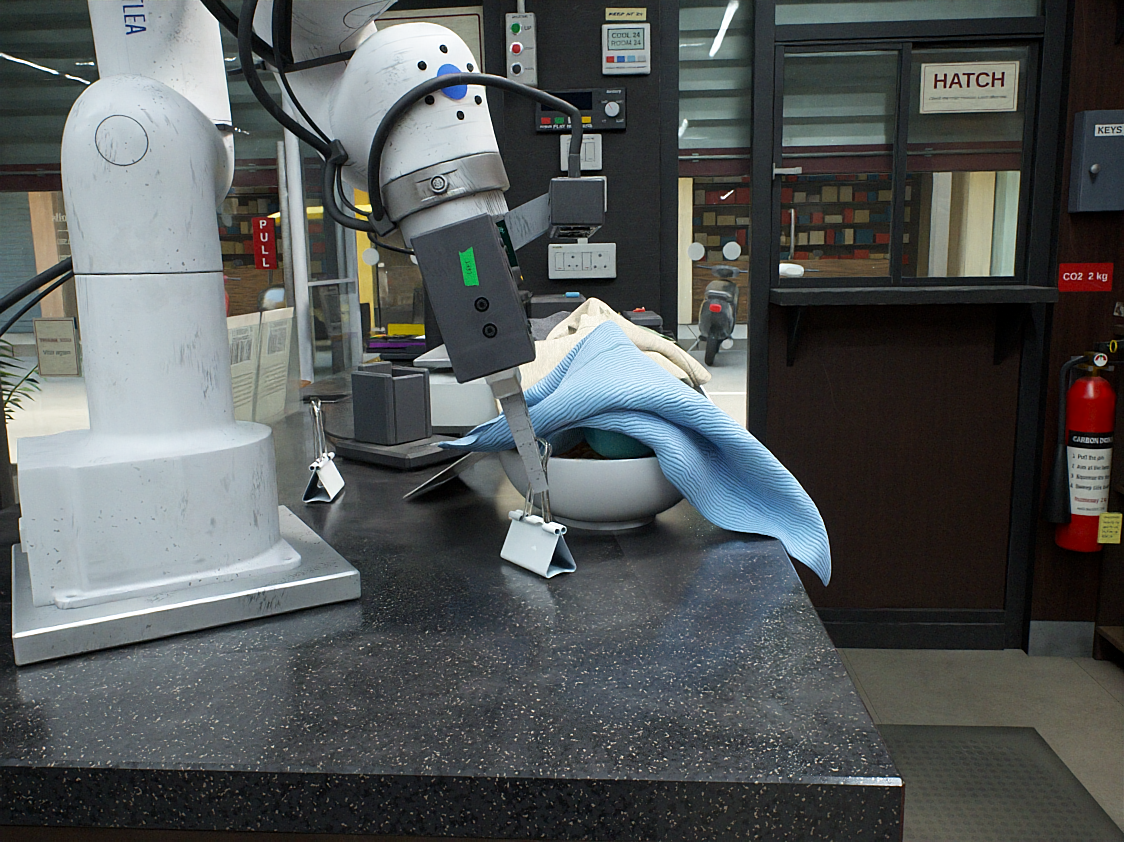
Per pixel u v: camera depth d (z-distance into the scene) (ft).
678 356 3.267
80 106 1.650
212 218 1.774
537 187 7.971
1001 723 7.217
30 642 1.532
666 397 2.042
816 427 8.372
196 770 1.233
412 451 2.903
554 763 1.223
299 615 1.743
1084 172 7.476
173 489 1.692
